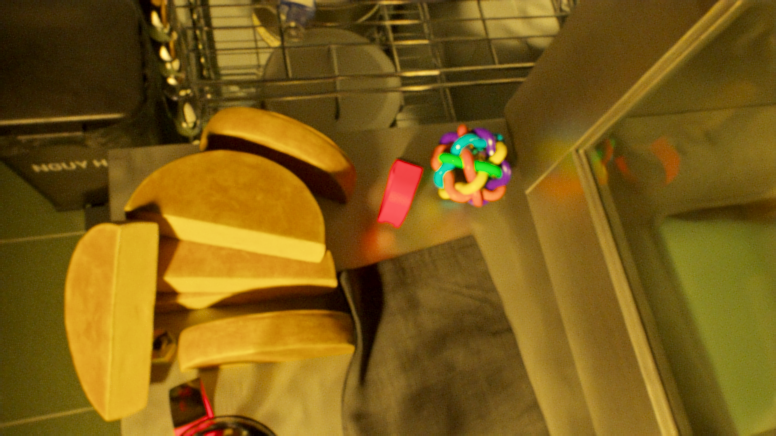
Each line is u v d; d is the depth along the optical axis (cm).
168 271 41.6
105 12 106.9
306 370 46.8
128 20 108.1
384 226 52.4
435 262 52.0
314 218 43.0
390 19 131.8
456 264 52.3
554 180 47.4
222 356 40.3
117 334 39.1
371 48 86.8
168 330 45.8
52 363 126.3
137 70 105.4
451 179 51.1
